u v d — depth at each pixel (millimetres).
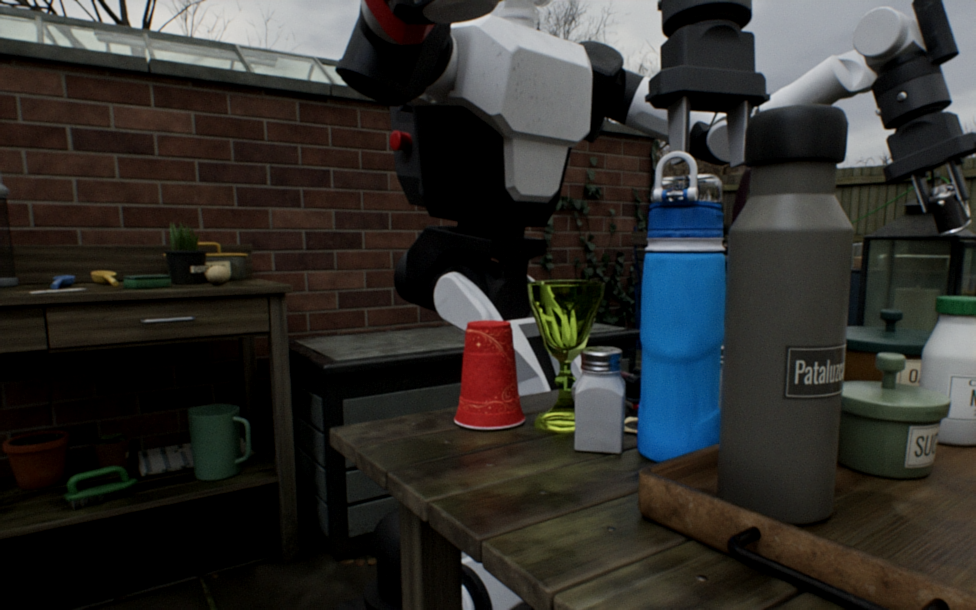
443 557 678
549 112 979
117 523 2083
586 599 359
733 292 439
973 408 590
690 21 622
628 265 3254
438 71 907
